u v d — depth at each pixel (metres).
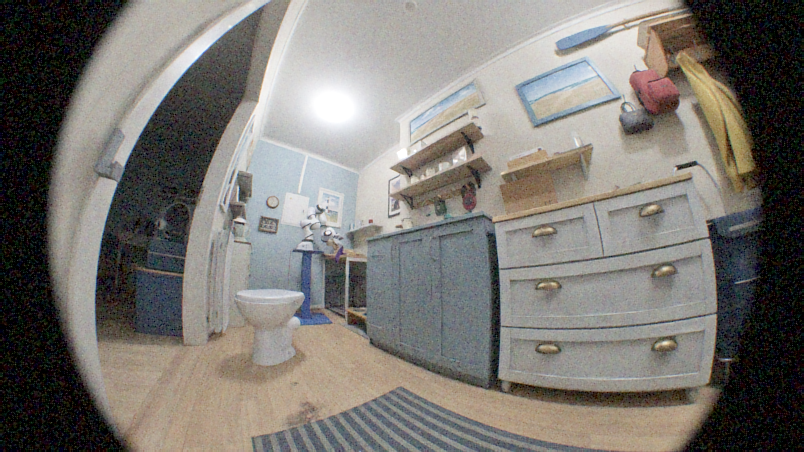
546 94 0.911
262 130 2.012
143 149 1.105
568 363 0.429
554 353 0.459
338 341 1.256
